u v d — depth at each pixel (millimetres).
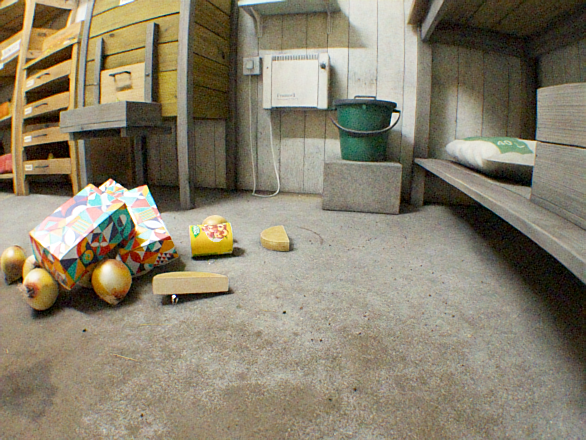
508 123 1291
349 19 1346
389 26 1313
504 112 1284
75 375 343
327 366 408
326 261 762
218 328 487
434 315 526
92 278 518
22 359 337
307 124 1516
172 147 1711
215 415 320
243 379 380
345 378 385
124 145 1684
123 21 1107
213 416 318
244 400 345
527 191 571
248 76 1521
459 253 817
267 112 1545
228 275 675
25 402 263
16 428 224
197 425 303
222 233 755
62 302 514
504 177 798
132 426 286
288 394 358
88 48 1174
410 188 1407
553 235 283
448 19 1121
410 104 1384
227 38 1414
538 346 408
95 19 1132
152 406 320
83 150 1287
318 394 358
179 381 367
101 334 441
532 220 342
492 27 1088
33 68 1380
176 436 284
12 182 2130
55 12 1574
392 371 395
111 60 1162
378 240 917
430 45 1203
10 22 1436
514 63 1208
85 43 1159
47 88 1464
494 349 420
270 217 1140
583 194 307
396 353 432
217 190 1638
